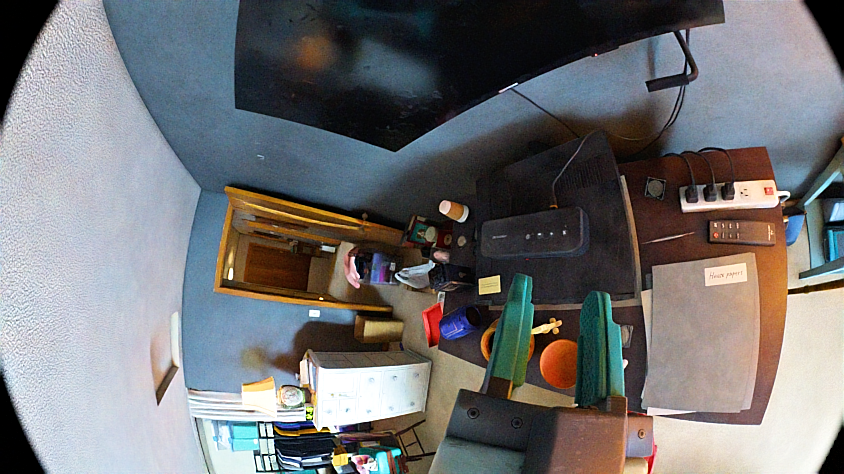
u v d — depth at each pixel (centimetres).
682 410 26.1
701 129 41.8
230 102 64.1
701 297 29.5
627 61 35.4
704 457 46.7
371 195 167.0
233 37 36.6
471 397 8.8
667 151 59.3
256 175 141.5
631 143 63.7
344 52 39.0
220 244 191.4
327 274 572.9
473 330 73.7
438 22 32.0
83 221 28.5
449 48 38.2
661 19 17.5
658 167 42.1
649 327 38.6
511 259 62.9
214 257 188.0
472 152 95.3
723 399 19.2
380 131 72.3
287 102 54.2
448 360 221.0
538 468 5.2
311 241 552.1
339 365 189.9
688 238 35.5
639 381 37.9
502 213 69.6
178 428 106.5
